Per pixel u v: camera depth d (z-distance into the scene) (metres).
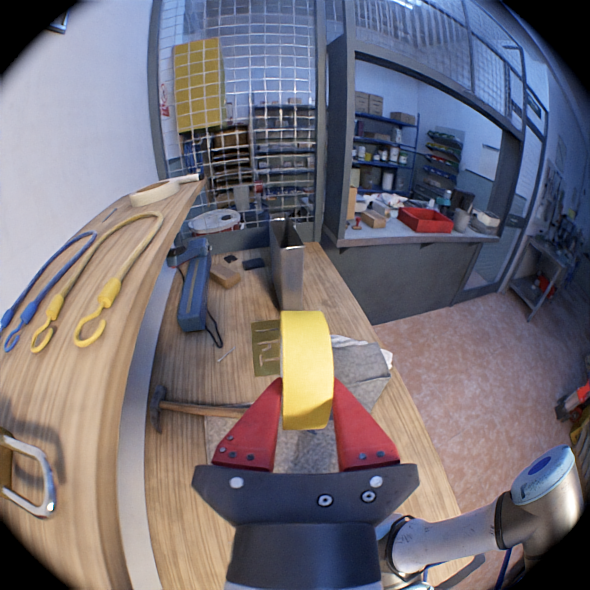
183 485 0.336
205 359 0.606
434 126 2.267
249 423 0.125
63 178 0.220
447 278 1.599
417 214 1.164
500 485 0.587
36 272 0.183
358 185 2.963
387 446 0.099
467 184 2.145
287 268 0.608
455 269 1.551
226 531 0.265
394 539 0.133
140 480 0.311
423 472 0.342
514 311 1.783
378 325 1.749
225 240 1.031
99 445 0.062
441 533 0.099
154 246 0.196
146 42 0.294
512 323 1.647
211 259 1.011
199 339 0.660
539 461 0.068
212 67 0.699
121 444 0.312
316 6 0.315
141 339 0.548
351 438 0.110
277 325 0.704
